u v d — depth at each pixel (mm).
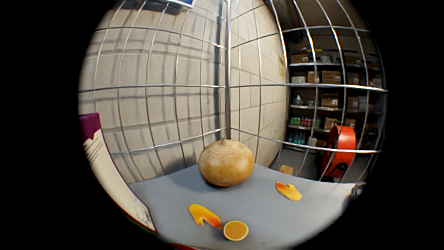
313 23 889
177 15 186
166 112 218
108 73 77
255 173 210
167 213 60
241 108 471
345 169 273
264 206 103
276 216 72
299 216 52
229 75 328
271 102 806
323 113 1344
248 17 490
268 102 748
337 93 945
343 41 728
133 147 135
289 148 1500
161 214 51
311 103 1289
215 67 336
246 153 182
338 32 702
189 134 273
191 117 278
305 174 790
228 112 338
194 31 248
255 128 602
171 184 141
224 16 335
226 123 343
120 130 111
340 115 1051
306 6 600
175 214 65
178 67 233
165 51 195
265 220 69
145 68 161
